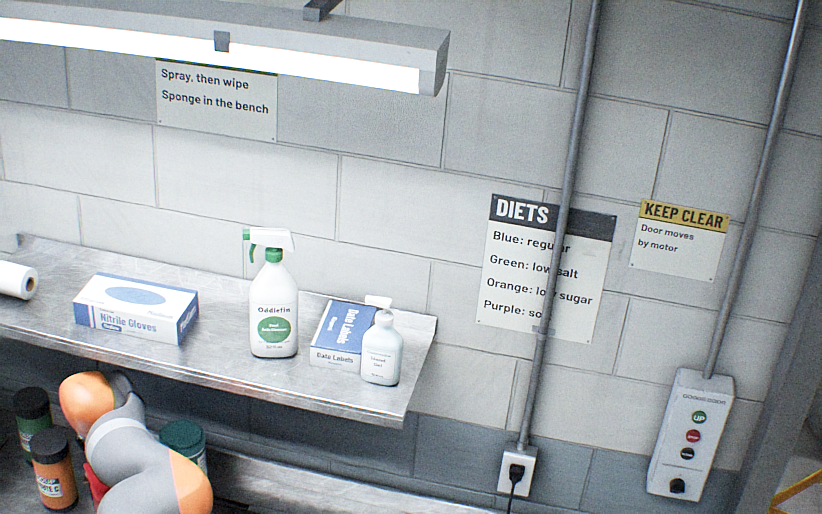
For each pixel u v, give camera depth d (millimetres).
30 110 2023
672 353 1974
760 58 1638
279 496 2344
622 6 1651
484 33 1731
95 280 2025
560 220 1854
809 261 1805
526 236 1914
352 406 1850
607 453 2138
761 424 1960
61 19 1391
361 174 1927
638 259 1884
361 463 2311
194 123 1950
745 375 1961
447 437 2212
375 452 2283
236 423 2337
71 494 2205
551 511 2259
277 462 2361
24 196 2143
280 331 1915
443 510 2306
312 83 1853
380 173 1917
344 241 2012
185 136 1971
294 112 1891
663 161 1775
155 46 1385
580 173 1825
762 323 1894
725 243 1828
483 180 1876
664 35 1659
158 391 2345
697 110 1712
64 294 2071
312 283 2082
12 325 1959
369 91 1836
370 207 1959
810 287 1766
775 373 1927
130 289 2008
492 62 1755
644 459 2124
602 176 1818
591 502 2219
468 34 1739
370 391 1888
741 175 1753
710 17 1624
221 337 1993
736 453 2064
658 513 2195
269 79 1866
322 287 2081
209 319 2042
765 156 1691
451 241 1958
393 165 1902
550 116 1782
